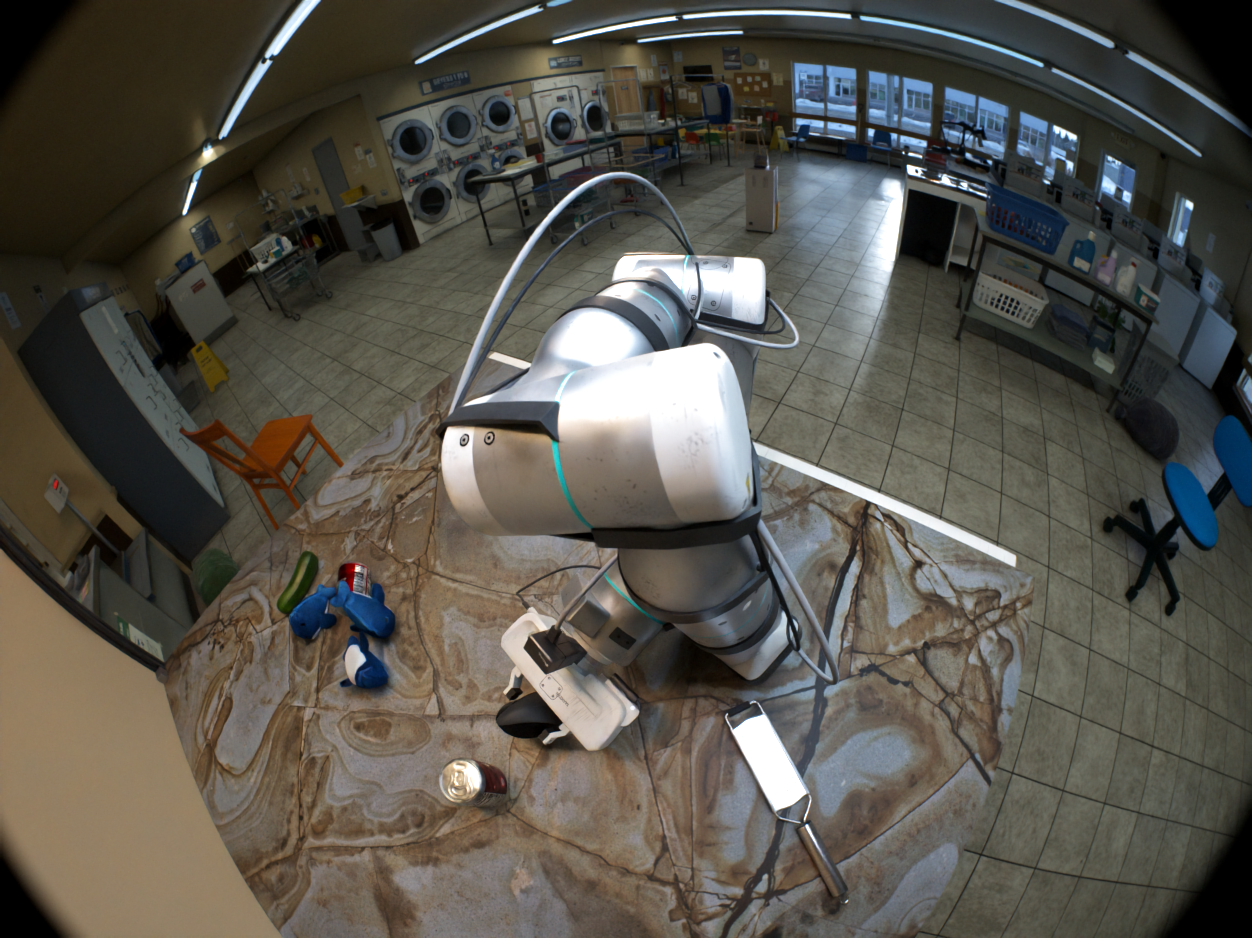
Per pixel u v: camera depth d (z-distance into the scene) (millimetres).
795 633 313
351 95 3517
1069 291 2821
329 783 520
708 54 6939
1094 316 1830
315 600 720
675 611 310
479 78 4717
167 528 1921
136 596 1236
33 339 772
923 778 427
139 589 1371
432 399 1151
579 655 491
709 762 516
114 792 241
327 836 455
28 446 851
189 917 173
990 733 433
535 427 239
